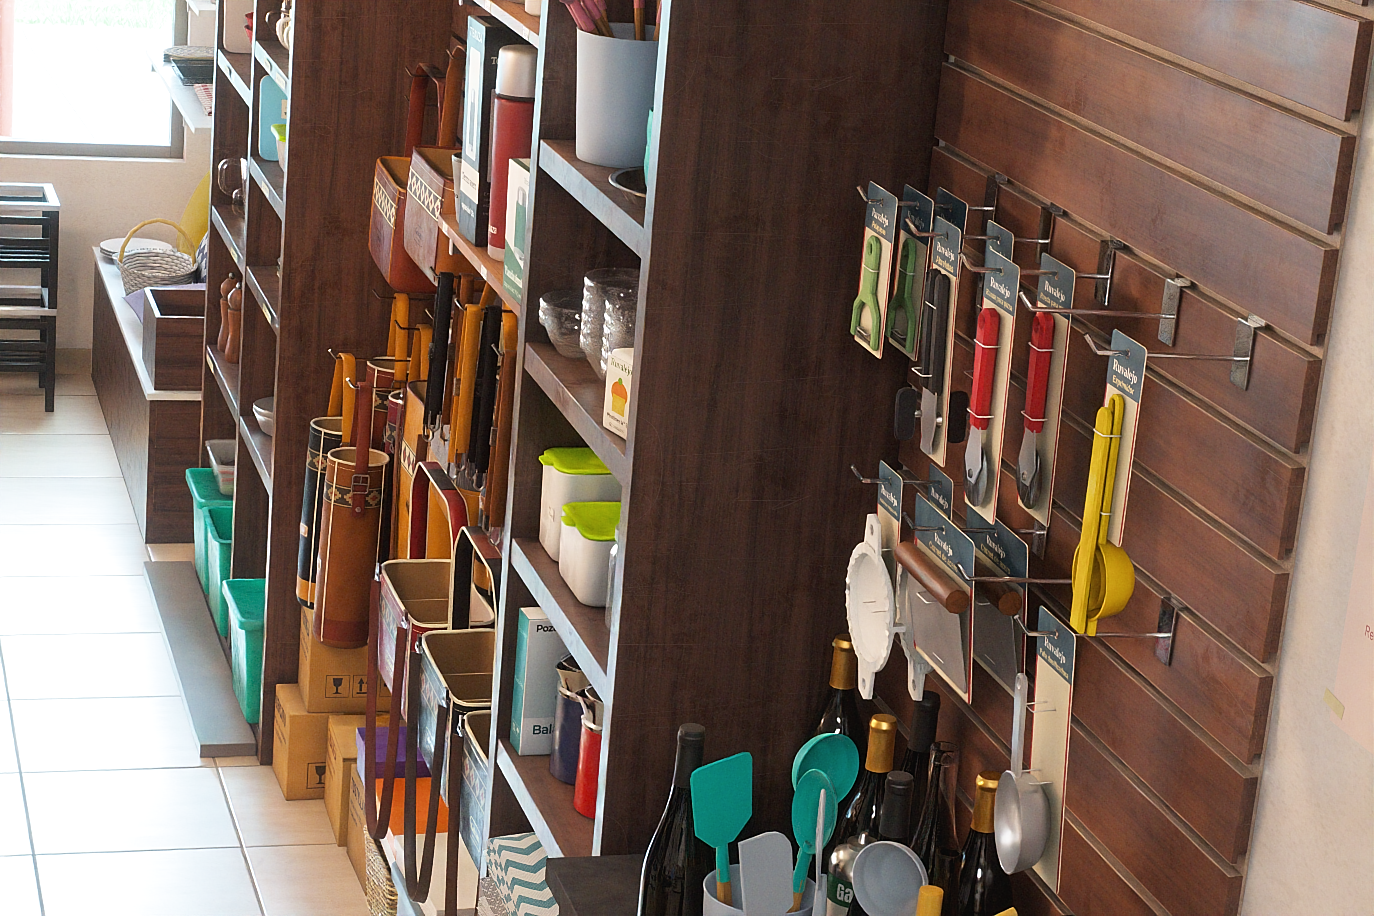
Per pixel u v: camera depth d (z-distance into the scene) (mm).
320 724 5923
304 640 5959
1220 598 2598
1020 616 2917
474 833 4291
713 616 3399
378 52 5727
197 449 7366
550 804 3784
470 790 4312
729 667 3425
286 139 5755
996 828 2749
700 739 3025
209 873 5597
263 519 6505
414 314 5909
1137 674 2784
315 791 5965
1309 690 2482
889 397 3375
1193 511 2656
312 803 5952
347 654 5896
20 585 7034
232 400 6534
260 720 6104
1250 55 2542
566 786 3844
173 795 5931
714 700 3432
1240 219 2561
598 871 3387
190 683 6442
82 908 5409
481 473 4813
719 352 3300
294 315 5842
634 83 3562
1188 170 2689
